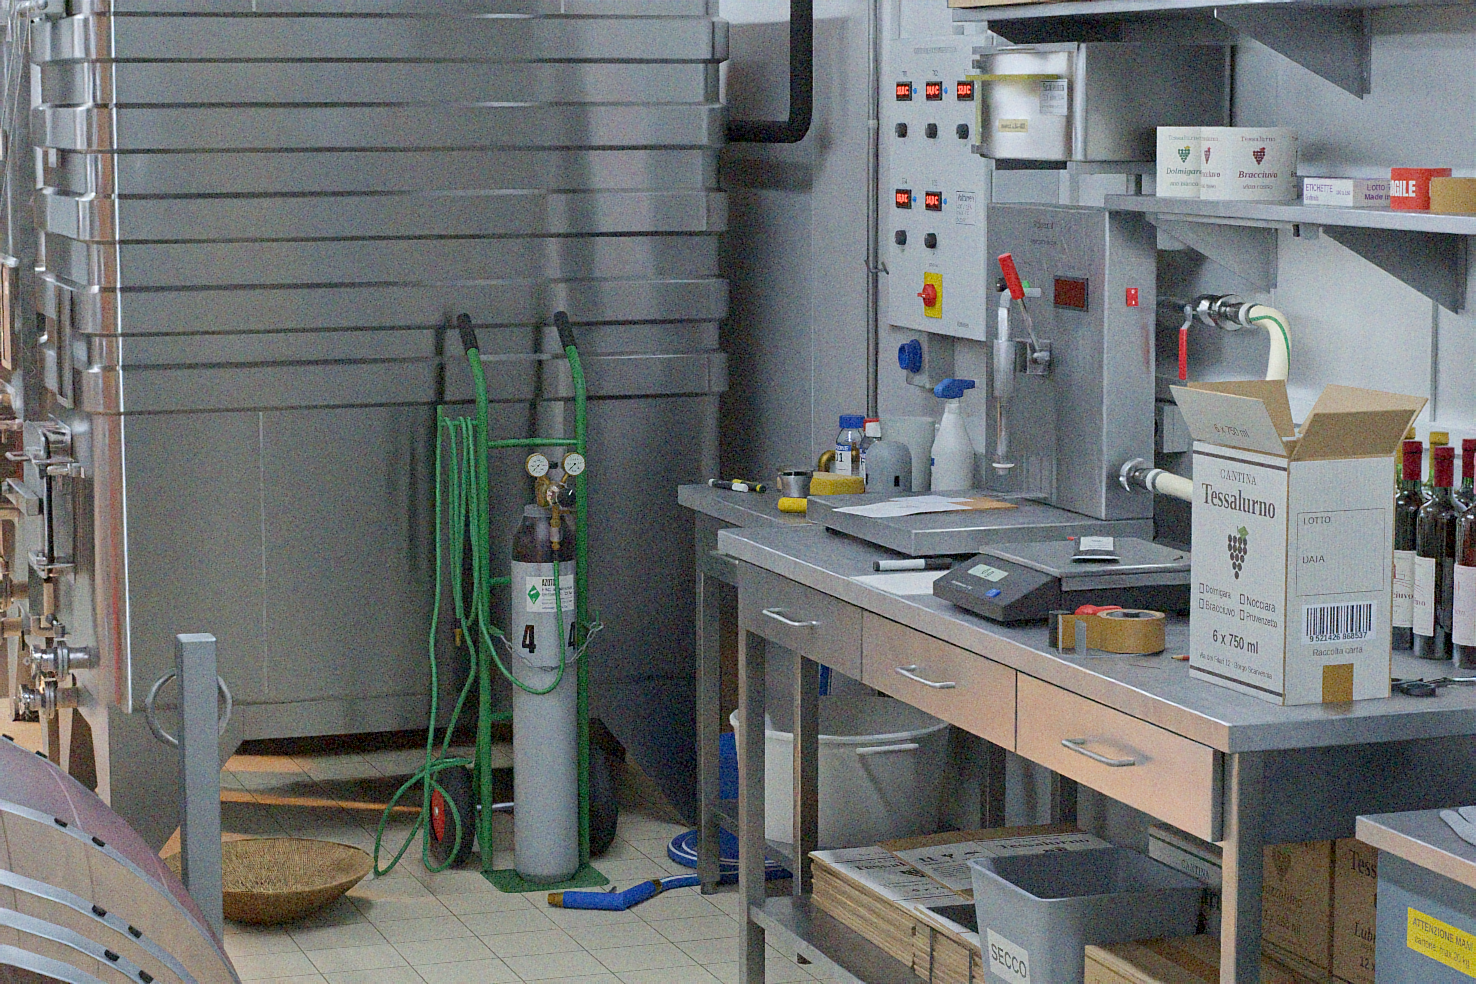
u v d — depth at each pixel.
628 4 7.249
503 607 7.313
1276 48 5.126
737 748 6.623
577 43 7.198
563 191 7.238
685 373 7.371
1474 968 3.801
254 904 6.512
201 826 3.187
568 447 7.321
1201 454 4.373
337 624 7.190
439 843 7.145
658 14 7.275
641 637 7.432
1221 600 4.342
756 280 7.997
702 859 6.889
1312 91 5.344
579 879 7.021
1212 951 4.747
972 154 6.292
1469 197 4.576
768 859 7.172
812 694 6.278
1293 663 4.208
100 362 6.973
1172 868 5.015
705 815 6.878
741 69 8.038
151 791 7.105
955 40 6.347
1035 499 5.887
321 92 7.042
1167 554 5.007
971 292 6.325
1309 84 5.353
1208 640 4.379
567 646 6.933
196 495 7.052
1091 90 5.488
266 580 7.125
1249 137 5.161
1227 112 5.581
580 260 7.280
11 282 8.109
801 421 7.733
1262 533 4.236
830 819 6.470
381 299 7.116
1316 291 5.360
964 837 6.064
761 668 5.968
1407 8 5.049
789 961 6.368
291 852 6.897
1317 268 5.354
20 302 7.777
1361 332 5.227
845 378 7.443
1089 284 5.633
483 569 6.992
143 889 2.524
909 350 6.832
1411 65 5.045
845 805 6.462
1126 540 5.169
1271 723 4.110
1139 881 5.111
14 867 2.392
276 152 7.023
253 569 7.112
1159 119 5.537
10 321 8.119
